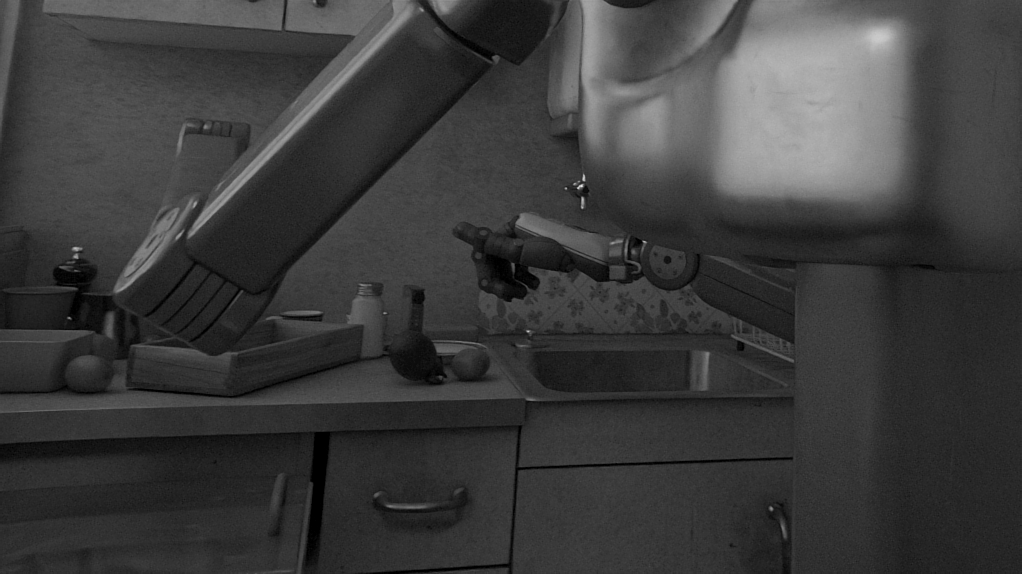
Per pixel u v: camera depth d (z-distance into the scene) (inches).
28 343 49.04
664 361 69.99
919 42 27.62
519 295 54.87
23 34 65.46
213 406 47.38
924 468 29.03
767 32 30.21
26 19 65.63
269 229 34.53
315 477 63.44
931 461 29.20
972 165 27.47
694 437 54.21
